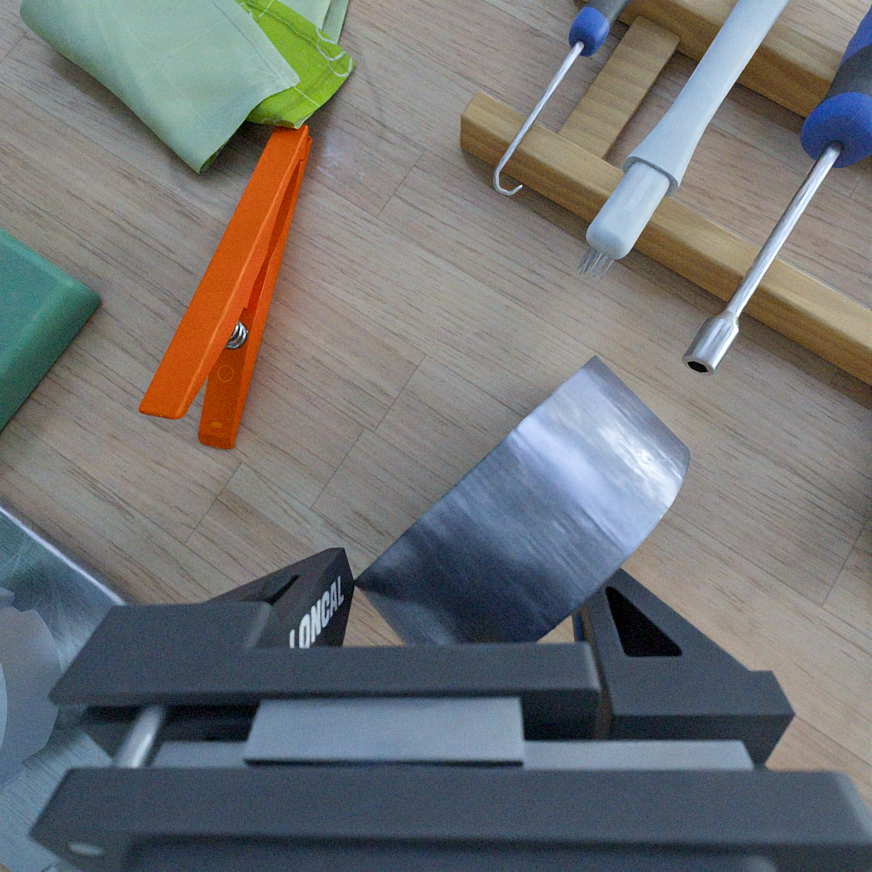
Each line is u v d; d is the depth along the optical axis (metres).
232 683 0.073
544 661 0.072
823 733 0.184
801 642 0.189
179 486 0.205
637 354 0.208
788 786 0.056
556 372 0.208
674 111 0.176
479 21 0.235
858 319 0.188
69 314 0.205
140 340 0.215
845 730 0.184
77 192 0.227
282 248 0.217
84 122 0.232
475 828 0.056
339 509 0.201
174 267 0.220
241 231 0.194
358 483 0.203
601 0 0.197
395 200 0.222
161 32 0.216
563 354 0.209
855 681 0.187
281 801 0.060
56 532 0.203
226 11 0.220
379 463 0.204
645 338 0.209
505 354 0.210
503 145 0.206
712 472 0.200
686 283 0.213
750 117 0.224
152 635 0.082
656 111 0.226
